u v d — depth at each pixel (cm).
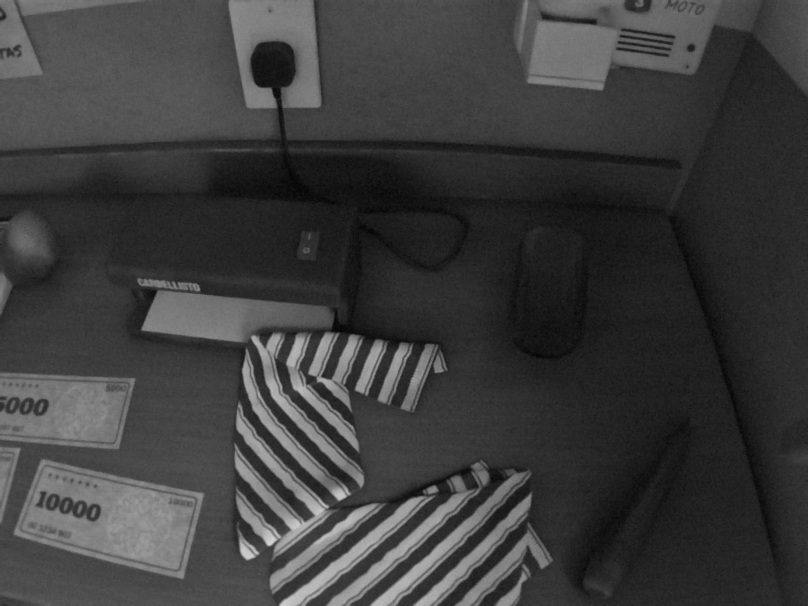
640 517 35.8
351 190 58.9
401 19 45.4
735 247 48.2
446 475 40.4
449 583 35.0
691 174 56.9
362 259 53.6
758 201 44.2
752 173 45.0
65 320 48.0
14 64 46.7
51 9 42.9
